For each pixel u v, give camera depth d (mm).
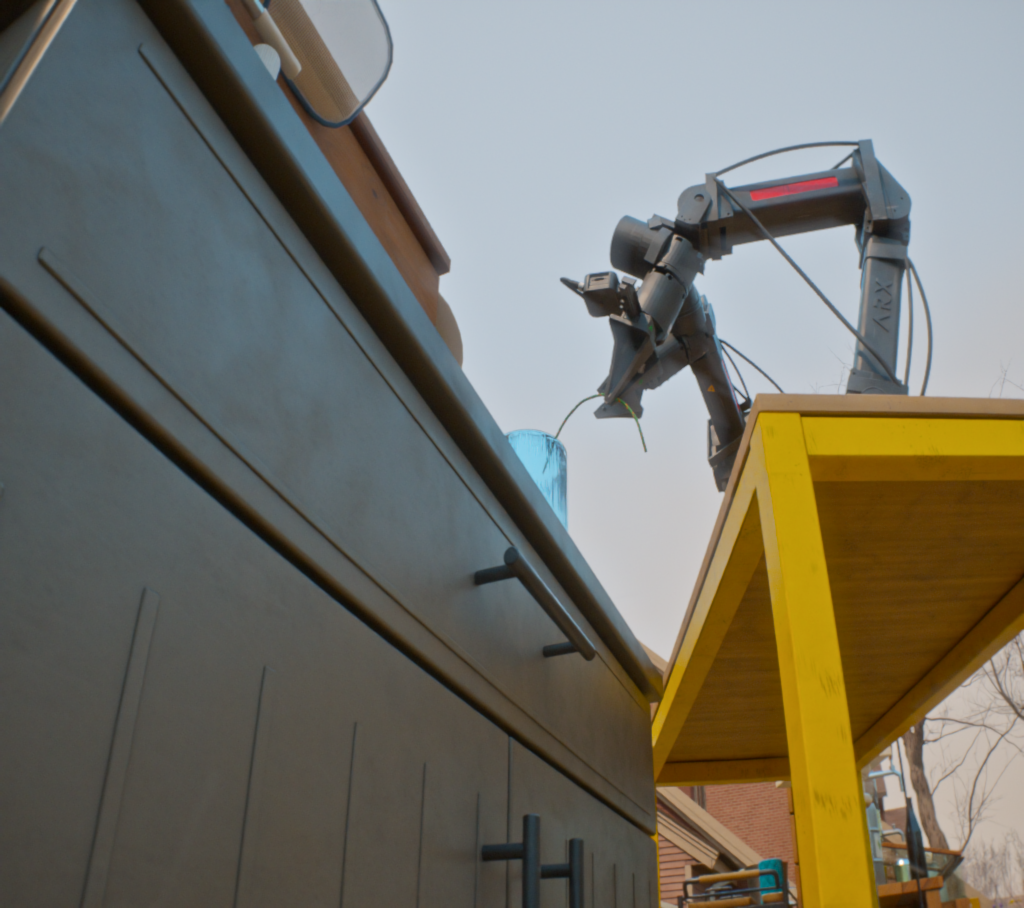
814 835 418
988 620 836
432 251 1623
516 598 580
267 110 343
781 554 503
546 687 607
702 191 938
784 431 548
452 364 504
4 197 215
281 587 324
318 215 384
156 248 280
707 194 934
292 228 375
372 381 430
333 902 313
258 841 279
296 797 306
